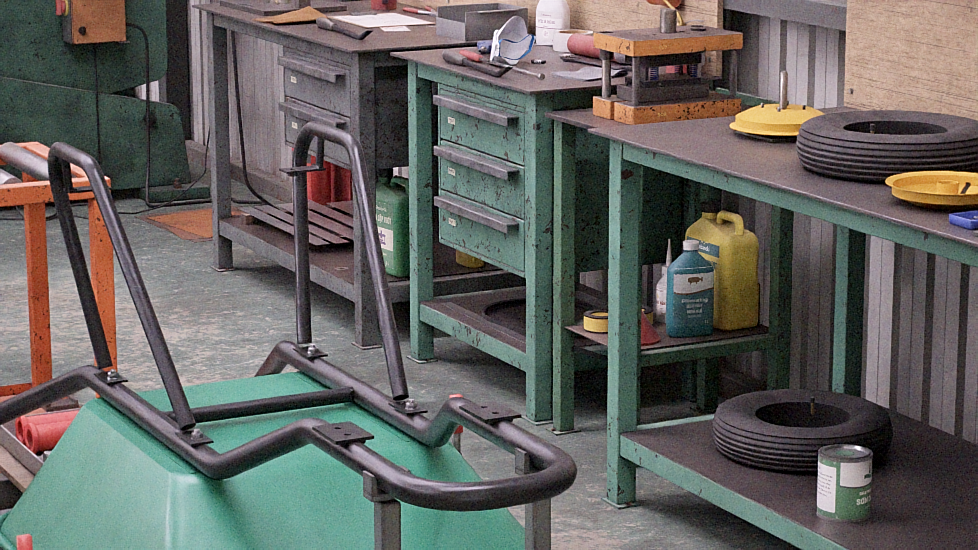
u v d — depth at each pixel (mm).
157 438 3188
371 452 2731
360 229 6780
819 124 4809
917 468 5167
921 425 5482
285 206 7813
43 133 8779
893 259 5730
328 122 6825
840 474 4798
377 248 3321
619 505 5463
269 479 3073
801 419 5390
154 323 3147
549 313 6069
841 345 5683
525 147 6013
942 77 5297
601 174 6120
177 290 7565
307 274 3536
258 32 7320
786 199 4738
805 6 5768
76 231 3396
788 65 6039
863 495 4816
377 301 3293
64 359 6749
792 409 5386
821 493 4837
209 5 7678
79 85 8858
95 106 8849
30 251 5565
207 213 8725
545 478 2648
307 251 3541
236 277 7740
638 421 5741
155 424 3187
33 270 5575
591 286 7057
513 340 6244
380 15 7375
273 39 7219
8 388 5640
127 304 7385
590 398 6346
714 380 6210
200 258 8016
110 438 3254
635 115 5672
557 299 5968
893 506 4917
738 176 4810
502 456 5847
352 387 3355
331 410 3343
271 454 2926
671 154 5029
